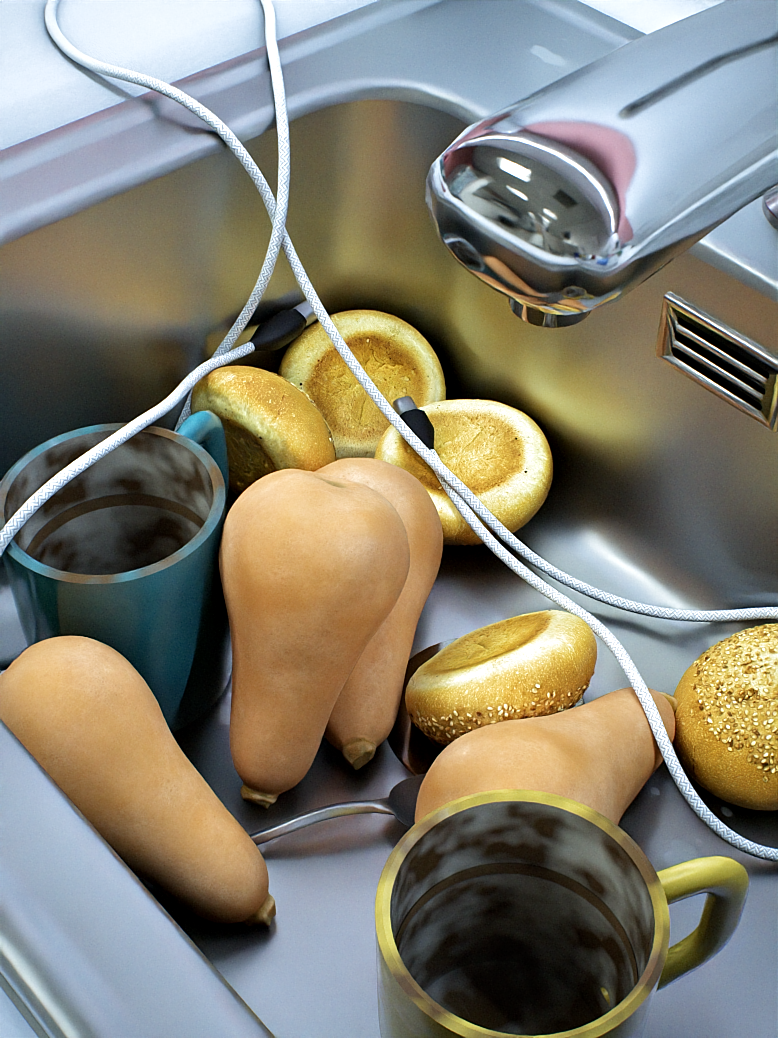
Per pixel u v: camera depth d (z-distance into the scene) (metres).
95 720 0.490
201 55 0.646
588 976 0.492
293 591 0.514
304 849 0.549
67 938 0.349
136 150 0.589
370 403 0.673
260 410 0.610
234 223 0.626
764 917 0.531
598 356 0.617
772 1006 0.507
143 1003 0.338
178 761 0.512
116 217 0.584
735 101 0.406
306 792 0.567
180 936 0.351
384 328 0.675
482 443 0.648
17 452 0.611
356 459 0.601
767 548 0.590
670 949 0.484
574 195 0.372
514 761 0.494
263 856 0.547
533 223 0.376
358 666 0.565
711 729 0.552
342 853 0.548
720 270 0.547
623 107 0.392
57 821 0.372
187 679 0.563
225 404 0.619
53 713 0.486
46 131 0.602
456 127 0.623
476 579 0.644
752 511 0.587
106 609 0.521
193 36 0.657
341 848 0.550
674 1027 0.502
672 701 0.570
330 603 0.516
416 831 0.442
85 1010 0.334
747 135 0.406
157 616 0.531
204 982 0.342
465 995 0.502
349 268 0.682
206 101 0.615
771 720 0.542
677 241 0.395
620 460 0.634
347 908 0.532
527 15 0.669
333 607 0.517
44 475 0.564
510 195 0.378
